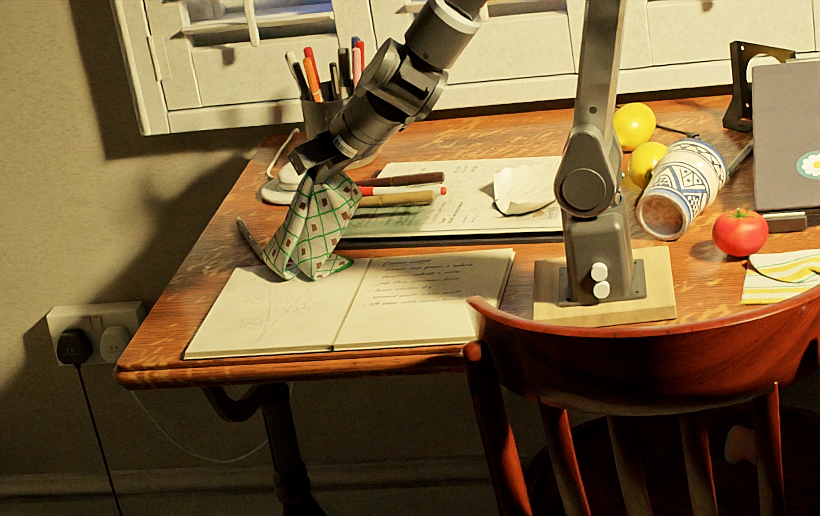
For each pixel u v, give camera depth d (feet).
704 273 6.385
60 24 8.522
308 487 7.680
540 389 5.714
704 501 5.847
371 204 7.115
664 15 7.842
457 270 6.671
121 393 9.326
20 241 9.055
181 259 8.934
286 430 7.534
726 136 7.504
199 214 8.812
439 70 6.077
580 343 5.503
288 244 6.786
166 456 9.440
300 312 6.554
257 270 6.954
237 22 8.174
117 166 8.782
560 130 7.866
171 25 8.267
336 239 6.736
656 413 5.561
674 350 5.434
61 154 8.809
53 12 8.503
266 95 8.335
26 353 9.328
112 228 8.930
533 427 8.975
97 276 9.060
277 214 7.510
